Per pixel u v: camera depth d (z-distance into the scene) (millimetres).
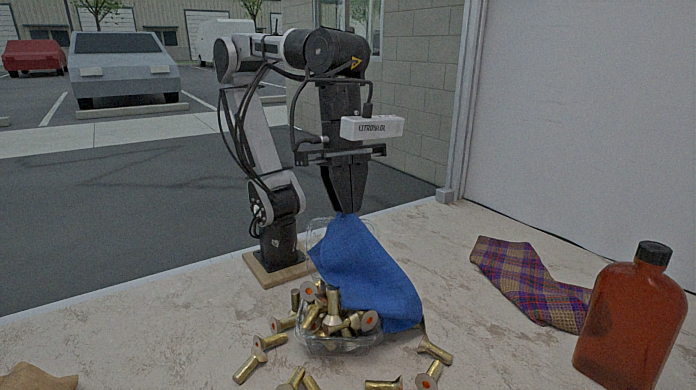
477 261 760
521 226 936
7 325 603
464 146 1042
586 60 761
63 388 445
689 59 624
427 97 3130
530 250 799
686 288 690
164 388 494
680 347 558
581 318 585
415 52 3144
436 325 607
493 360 539
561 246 843
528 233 902
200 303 658
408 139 3441
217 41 643
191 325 606
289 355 548
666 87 656
